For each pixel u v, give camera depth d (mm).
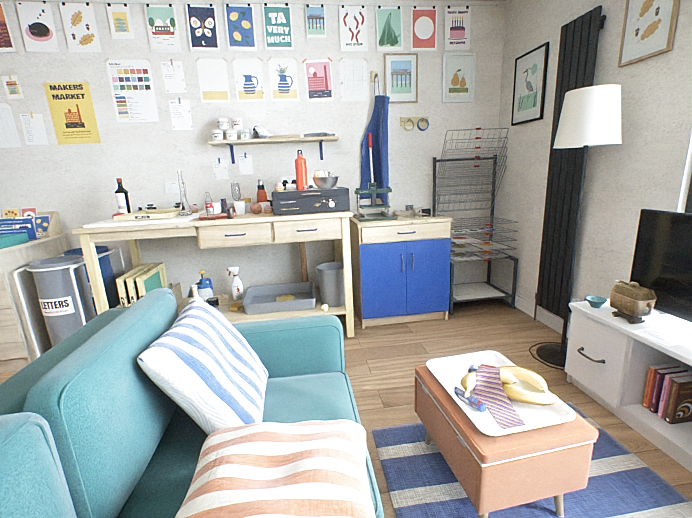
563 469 1088
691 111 1580
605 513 1200
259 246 3029
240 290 2890
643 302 1508
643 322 1565
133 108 2656
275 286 2952
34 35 2458
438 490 1315
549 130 2462
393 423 1685
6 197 2684
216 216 2326
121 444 777
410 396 1880
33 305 2385
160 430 961
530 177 2700
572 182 2197
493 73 2948
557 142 1897
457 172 2931
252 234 2309
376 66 2813
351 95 2839
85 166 2706
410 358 2259
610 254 2054
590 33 1975
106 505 727
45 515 549
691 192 1643
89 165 2708
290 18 2641
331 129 2881
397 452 1497
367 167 2984
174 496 847
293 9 2642
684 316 1465
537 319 2727
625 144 1907
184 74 2648
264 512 599
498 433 1042
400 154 3004
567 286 2092
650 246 1584
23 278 2318
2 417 558
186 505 645
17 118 2572
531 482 1074
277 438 782
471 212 3214
